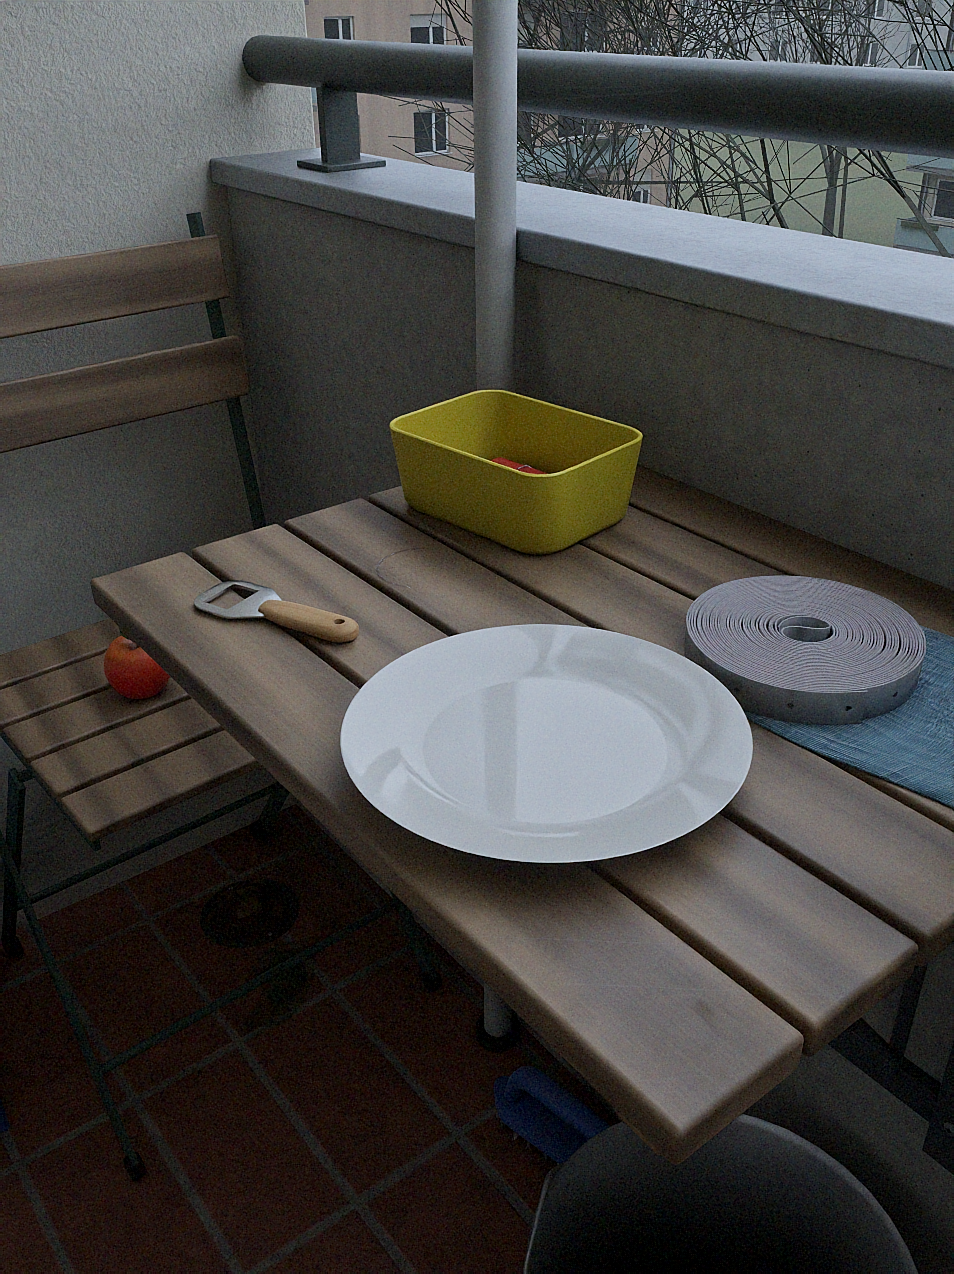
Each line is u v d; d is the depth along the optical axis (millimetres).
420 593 678
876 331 644
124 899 1496
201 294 1182
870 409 681
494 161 817
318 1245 1083
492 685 575
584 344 862
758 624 606
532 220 881
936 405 645
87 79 1112
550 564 709
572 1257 907
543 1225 843
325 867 1547
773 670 559
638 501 793
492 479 704
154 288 1150
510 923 441
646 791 498
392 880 475
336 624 626
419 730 540
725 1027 396
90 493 1282
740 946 429
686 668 568
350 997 1348
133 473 1305
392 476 1150
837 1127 918
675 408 808
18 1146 1179
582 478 700
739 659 569
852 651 575
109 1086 1242
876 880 459
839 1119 913
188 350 1186
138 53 1132
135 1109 1216
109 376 1140
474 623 646
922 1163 852
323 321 1161
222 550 734
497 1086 1195
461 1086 1238
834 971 417
